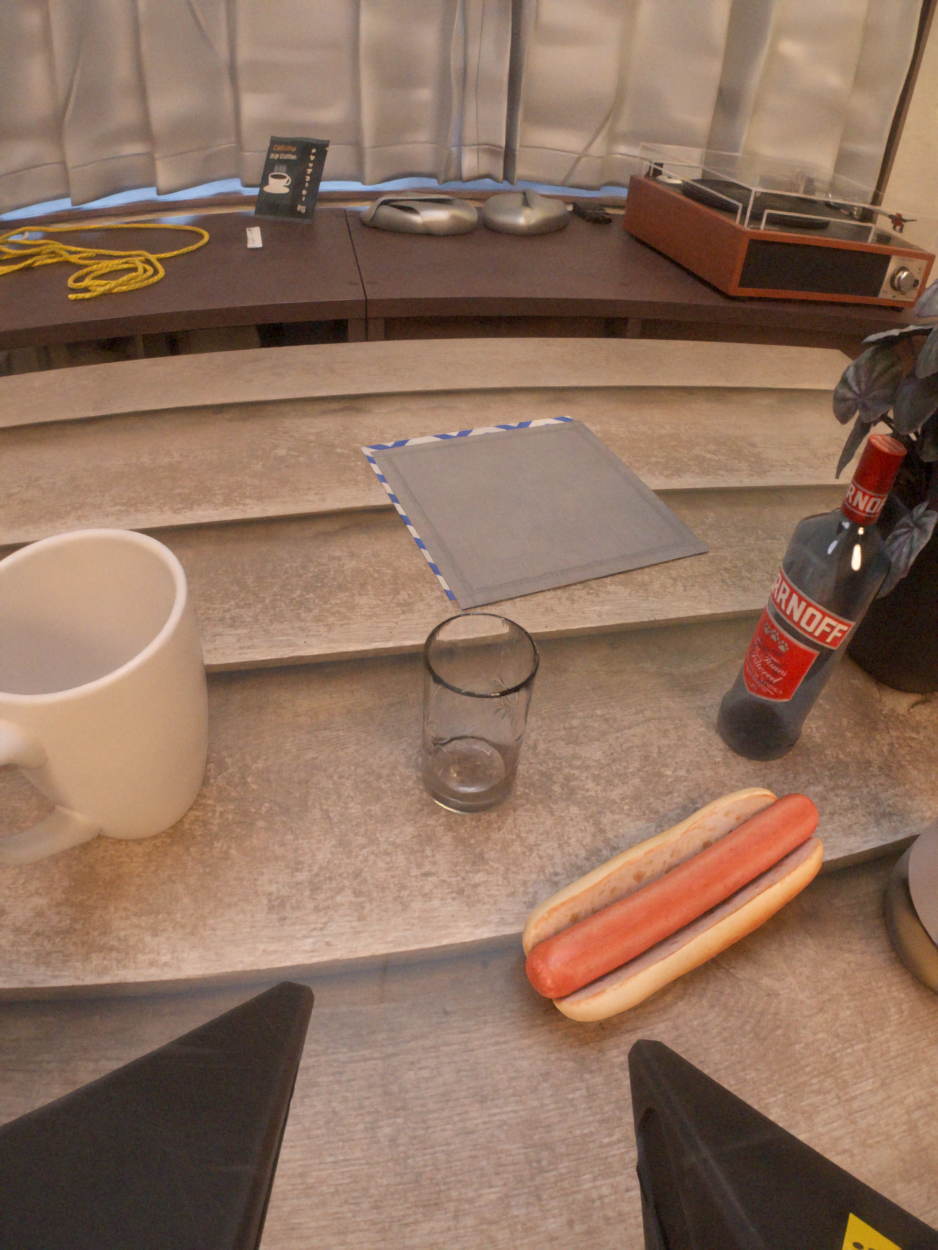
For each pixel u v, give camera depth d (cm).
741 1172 5.9
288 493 45.4
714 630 38.9
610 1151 20.6
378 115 95.4
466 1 87.7
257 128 93.9
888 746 33.6
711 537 45.1
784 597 27.5
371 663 35.6
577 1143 20.8
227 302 69.8
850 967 25.4
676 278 85.2
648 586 41.2
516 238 92.3
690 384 61.6
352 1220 18.7
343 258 81.6
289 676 34.6
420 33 92.9
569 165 107.8
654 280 83.5
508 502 45.7
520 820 29.8
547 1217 19.1
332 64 92.7
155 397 54.2
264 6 83.0
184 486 45.4
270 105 92.6
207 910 25.8
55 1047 21.4
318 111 96.8
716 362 66.0
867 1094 21.8
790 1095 21.9
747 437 55.4
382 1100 21.5
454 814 29.8
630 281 82.2
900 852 29.2
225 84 93.5
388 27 88.6
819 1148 20.5
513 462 49.2
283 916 26.0
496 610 38.9
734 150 107.9
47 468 46.4
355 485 46.4
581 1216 19.1
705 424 56.3
